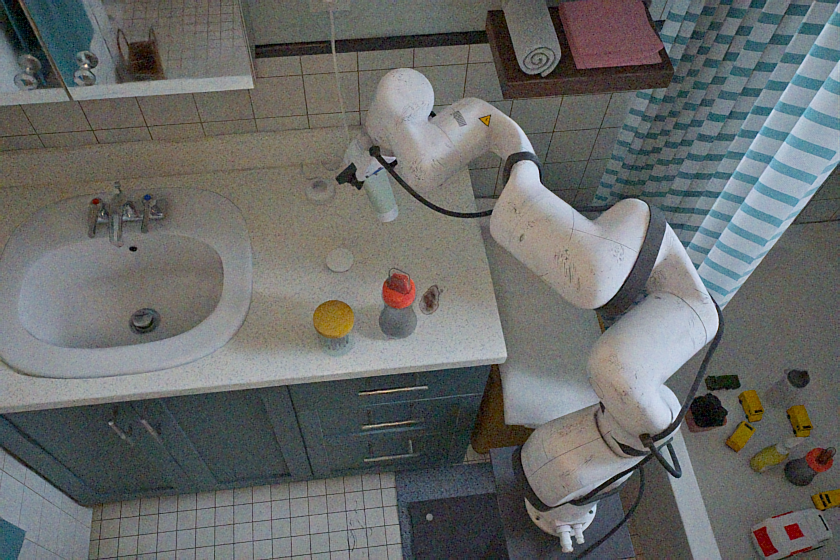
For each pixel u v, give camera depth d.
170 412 1.517
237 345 1.391
